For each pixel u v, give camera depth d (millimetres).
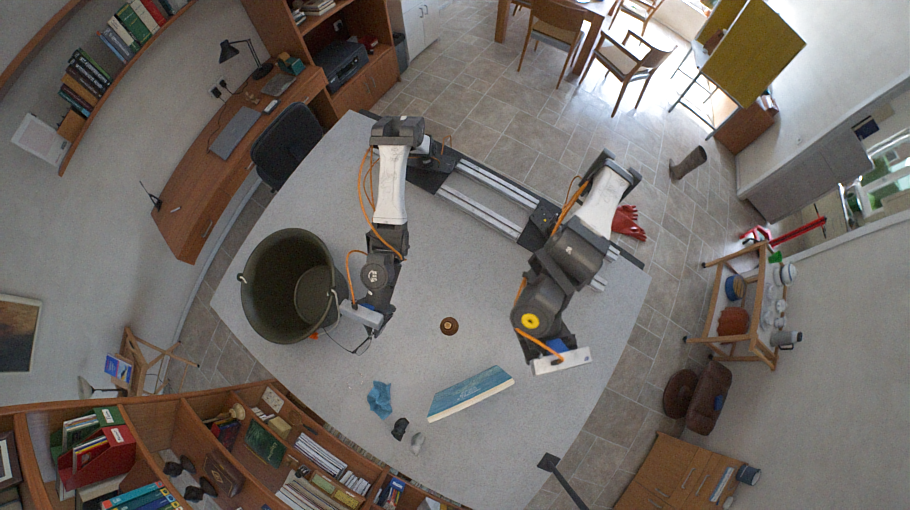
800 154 1038
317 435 1195
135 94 630
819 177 986
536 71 2316
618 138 2120
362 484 1096
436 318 888
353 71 1725
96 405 242
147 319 1273
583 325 879
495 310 894
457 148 2060
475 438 788
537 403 816
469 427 798
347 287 896
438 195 979
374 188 1005
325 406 807
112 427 254
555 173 2011
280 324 738
